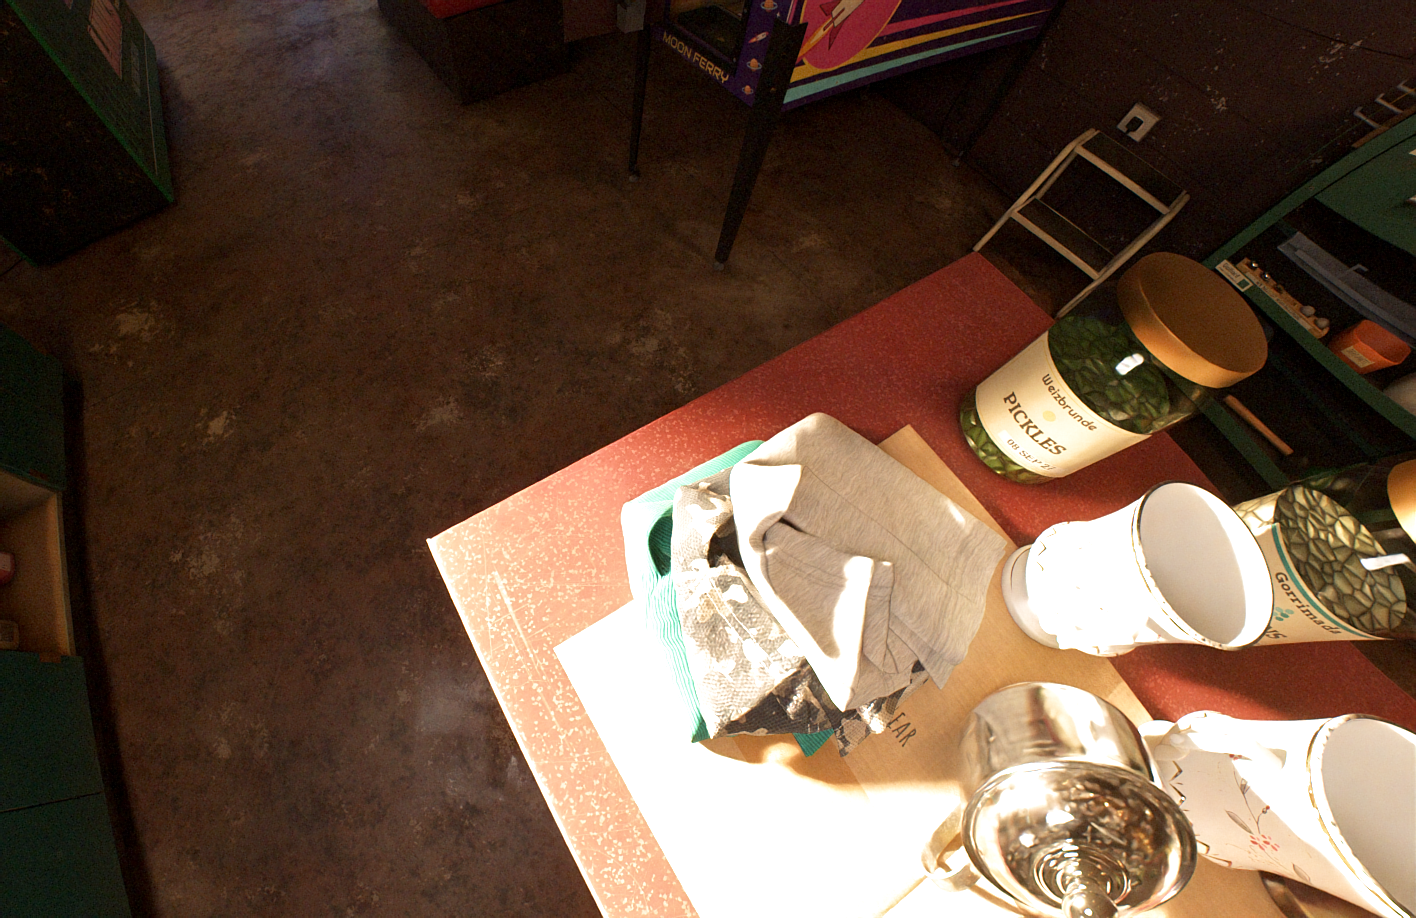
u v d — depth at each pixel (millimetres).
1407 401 791
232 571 1235
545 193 1803
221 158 2015
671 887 235
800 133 1930
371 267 1674
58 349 1591
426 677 1116
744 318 1523
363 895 932
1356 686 245
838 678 228
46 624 1078
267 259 1718
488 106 2072
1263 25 944
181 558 1253
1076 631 224
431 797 1010
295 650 1148
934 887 223
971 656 271
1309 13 883
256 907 919
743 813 244
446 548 316
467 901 926
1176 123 1205
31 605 1098
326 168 1933
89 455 1399
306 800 1010
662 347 1485
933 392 353
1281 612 206
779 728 246
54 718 915
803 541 265
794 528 278
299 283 1658
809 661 236
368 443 1381
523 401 1421
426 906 922
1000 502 315
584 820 250
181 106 2247
